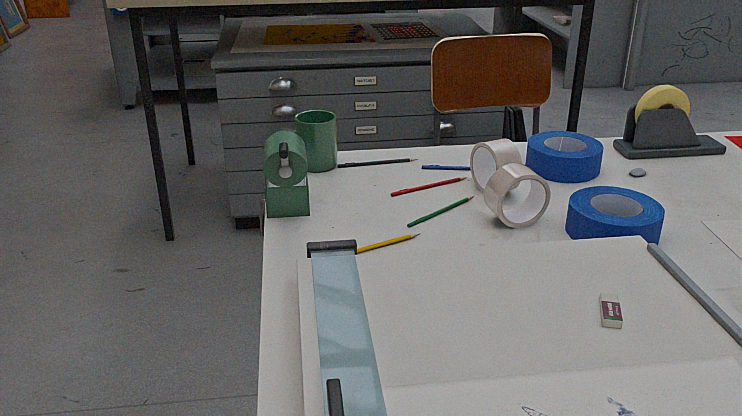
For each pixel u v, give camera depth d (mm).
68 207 2808
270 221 1109
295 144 1104
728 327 768
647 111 1307
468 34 2626
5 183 3026
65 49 5284
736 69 4382
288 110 2354
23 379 1860
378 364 724
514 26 3100
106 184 3012
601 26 4136
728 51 4318
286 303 900
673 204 1160
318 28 2730
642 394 681
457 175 1273
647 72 4313
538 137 1311
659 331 774
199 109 3949
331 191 1212
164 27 3861
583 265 903
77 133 3597
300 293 846
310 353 741
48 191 2949
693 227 1085
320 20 2875
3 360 1933
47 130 3640
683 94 1314
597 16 4104
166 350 1970
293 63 2299
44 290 2254
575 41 4158
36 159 3276
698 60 4320
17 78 4552
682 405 667
